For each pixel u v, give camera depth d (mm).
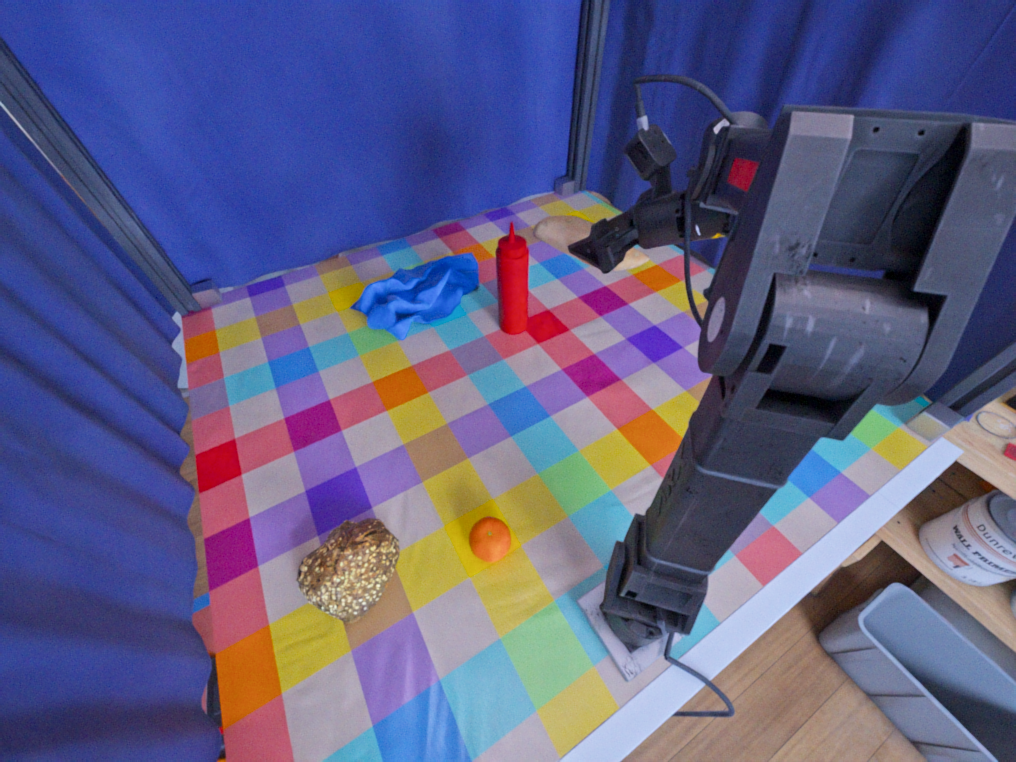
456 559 494
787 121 164
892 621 1133
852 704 1105
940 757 984
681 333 744
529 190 1094
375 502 543
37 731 253
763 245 170
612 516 524
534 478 561
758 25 634
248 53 644
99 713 301
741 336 180
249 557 500
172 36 592
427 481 562
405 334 736
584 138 1007
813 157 159
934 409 579
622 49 865
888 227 176
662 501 304
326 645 439
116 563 383
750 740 1062
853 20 544
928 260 158
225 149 708
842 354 171
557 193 1107
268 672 424
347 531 493
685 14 722
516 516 527
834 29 562
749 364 187
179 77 624
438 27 745
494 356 715
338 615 439
